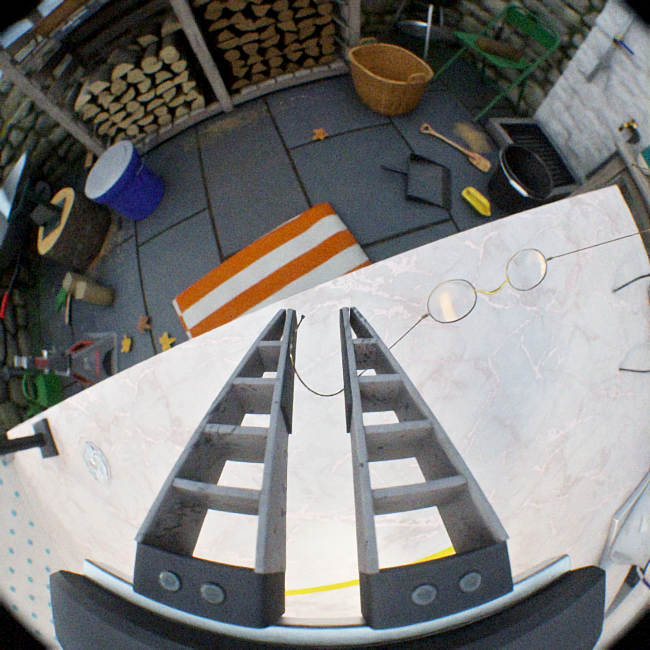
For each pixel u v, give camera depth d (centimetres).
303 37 89.7
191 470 5.1
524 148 87.2
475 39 74.9
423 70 95.8
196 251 114.8
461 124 116.6
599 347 21.5
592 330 21.8
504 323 22.6
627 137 49.3
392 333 23.0
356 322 9.5
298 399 22.8
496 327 22.6
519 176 103.3
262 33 79.6
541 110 98.3
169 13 62.6
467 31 99.8
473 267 23.3
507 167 85.4
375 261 110.1
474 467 21.2
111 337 110.5
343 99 121.3
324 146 117.6
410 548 20.5
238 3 56.1
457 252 23.5
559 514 19.3
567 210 23.4
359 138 117.3
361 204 113.2
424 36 99.7
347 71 119.4
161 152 124.3
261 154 119.0
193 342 23.8
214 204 117.2
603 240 22.7
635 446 18.9
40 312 119.4
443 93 120.0
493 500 20.6
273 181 116.7
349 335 8.4
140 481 22.5
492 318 22.7
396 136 116.7
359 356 8.5
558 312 22.3
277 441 5.6
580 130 79.1
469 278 23.2
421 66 95.2
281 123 120.9
